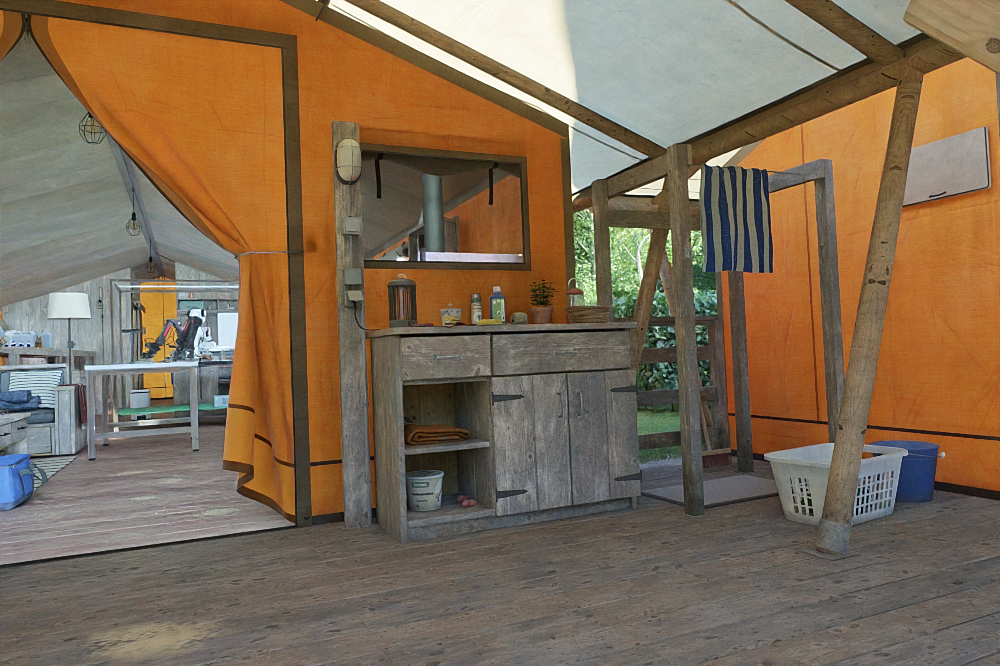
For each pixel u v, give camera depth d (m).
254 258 3.111
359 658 1.763
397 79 3.467
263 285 3.211
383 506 3.070
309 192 3.264
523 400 3.034
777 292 4.306
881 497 3.089
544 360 3.086
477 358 2.955
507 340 3.017
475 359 2.951
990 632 1.767
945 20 0.393
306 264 3.242
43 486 4.595
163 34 3.040
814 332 4.056
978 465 3.224
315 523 3.201
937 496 3.280
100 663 1.795
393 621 2.000
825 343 3.519
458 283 3.548
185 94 3.074
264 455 3.205
